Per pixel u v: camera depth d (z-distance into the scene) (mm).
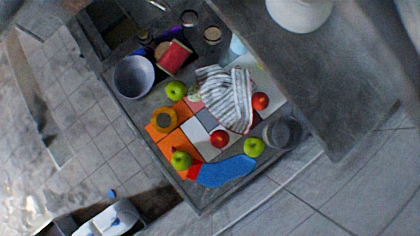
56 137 1859
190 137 1021
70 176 1831
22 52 1928
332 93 525
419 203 245
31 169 1830
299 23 495
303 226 443
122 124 1873
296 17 482
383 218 286
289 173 800
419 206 240
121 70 1018
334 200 445
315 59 532
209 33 869
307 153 850
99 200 1817
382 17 198
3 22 1963
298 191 618
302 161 813
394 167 370
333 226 370
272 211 617
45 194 1812
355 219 339
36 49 1930
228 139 971
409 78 193
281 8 487
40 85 1899
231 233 660
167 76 1042
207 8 1073
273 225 538
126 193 1825
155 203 1821
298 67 530
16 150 1843
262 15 540
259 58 533
